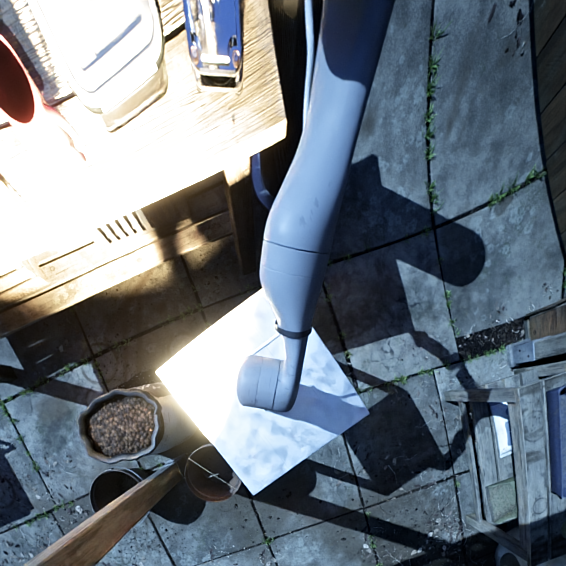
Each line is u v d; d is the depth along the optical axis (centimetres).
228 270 134.8
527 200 129.1
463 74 117.3
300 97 85.7
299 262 35.8
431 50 115.6
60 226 66.8
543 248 134.8
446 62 116.2
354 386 155.2
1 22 59.2
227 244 130.9
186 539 178.9
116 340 143.1
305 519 177.2
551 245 134.7
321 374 80.8
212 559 183.2
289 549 182.9
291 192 32.2
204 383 80.7
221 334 76.7
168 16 58.7
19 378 146.4
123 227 108.0
